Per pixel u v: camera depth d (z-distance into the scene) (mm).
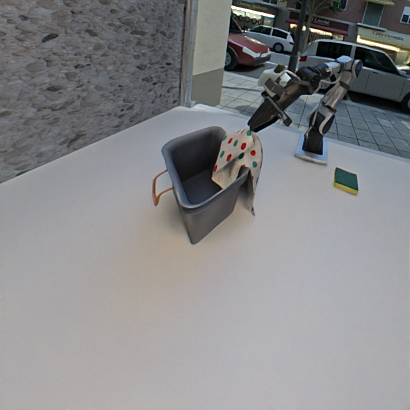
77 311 211
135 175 389
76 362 183
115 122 487
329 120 565
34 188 324
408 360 230
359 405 194
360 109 3253
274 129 691
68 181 348
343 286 286
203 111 705
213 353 204
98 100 437
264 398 186
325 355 220
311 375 204
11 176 330
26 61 317
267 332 227
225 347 210
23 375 171
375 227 394
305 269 296
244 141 359
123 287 236
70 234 275
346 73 643
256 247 311
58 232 274
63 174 358
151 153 455
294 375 202
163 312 224
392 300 283
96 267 248
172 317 222
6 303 206
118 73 466
